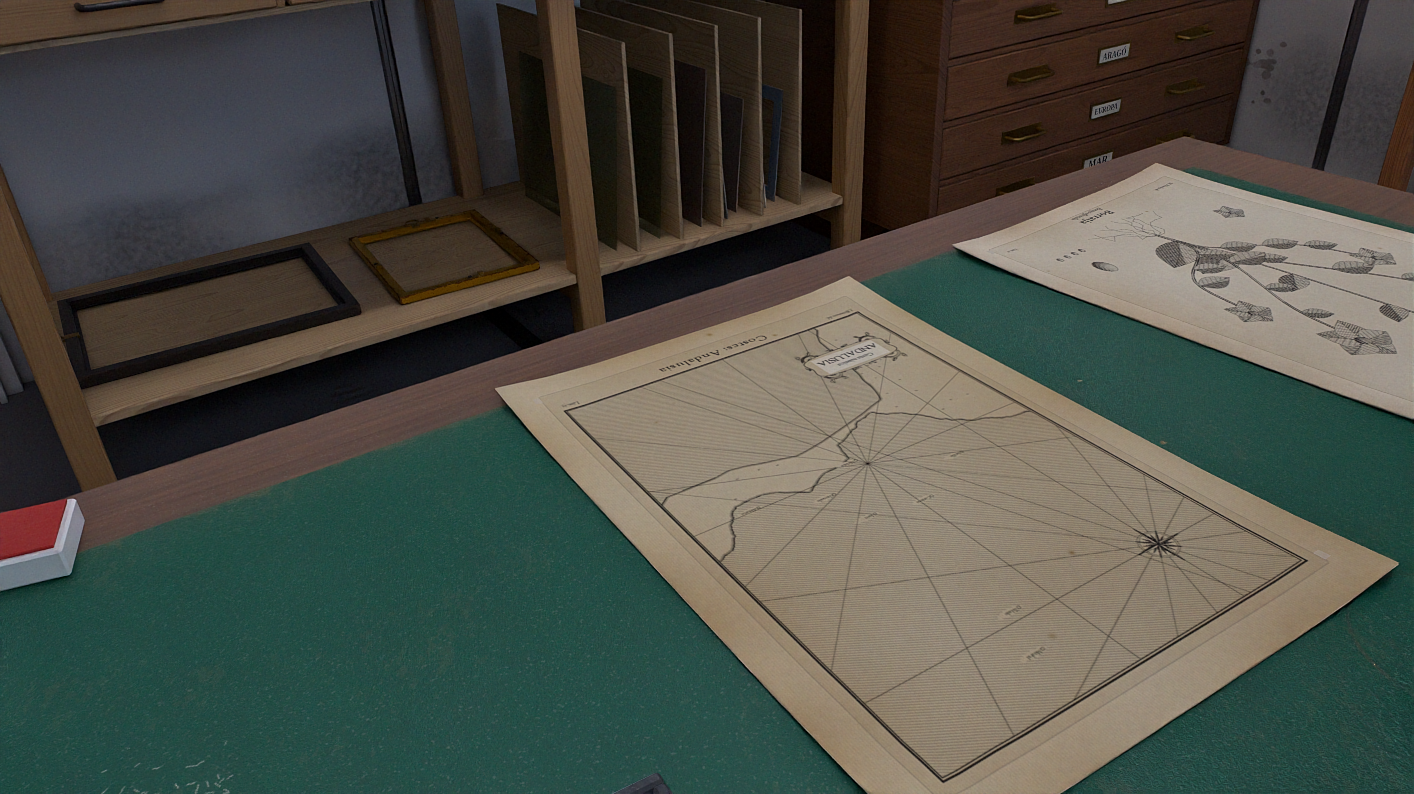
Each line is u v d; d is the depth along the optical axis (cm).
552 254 209.8
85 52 194.2
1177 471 42.0
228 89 210.1
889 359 50.9
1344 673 32.7
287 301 195.9
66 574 39.3
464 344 221.2
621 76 192.0
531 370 51.9
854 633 34.9
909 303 56.3
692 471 43.5
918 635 34.7
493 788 30.3
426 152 238.1
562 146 187.4
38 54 190.4
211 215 218.0
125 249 211.5
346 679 34.3
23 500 178.5
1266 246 60.4
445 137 239.1
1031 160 238.5
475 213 226.7
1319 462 42.3
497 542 40.1
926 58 212.9
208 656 35.5
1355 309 53.3
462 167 236.4
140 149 205.7
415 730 32.3
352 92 223.7
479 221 223.5
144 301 198.7
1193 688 32.3
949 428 45.4
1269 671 32.9
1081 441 44.1
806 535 39.5
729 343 53.0
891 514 40.4
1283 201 66.2
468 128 233.4
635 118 213.1
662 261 254.3
